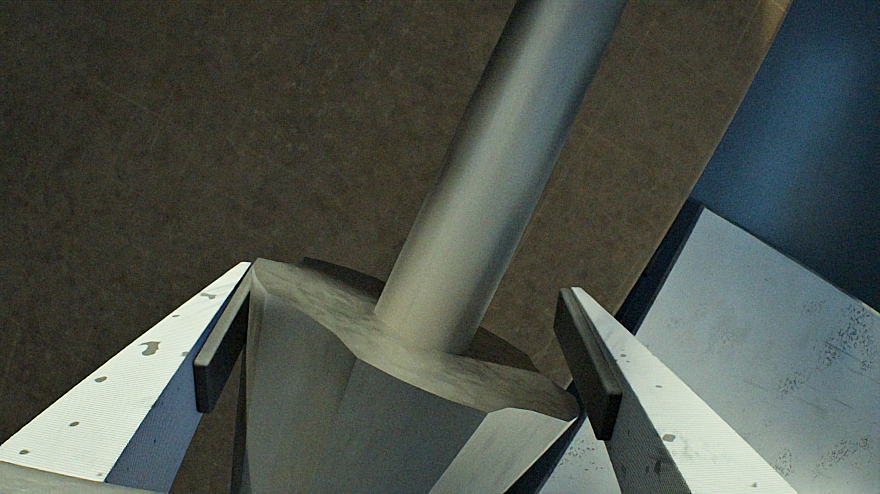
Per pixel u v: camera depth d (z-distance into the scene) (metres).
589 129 0.199
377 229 0.203
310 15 0.185
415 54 0.190
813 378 0.293
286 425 0.091
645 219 0.207
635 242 0.209
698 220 0.267
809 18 1.021
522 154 0.095
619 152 0.201
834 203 1.113
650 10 0.190
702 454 0.062
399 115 0.194
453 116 0.195
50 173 0.191
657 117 0.199
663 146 0.201
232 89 0.189
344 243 0.203
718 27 0.192
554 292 0.211
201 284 0.204
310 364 0.087
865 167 1.099
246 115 0.191
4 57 0.180
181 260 0.201
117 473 0.054
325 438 0.084
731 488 0.057
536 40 0.094
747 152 1.078
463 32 0.189
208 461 0.220
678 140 0.201
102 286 0.202
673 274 0.273
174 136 0.191
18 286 0.200
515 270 0.209
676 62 0.195
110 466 0.052
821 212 1.116
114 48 0.183
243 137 0.193
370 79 0.191
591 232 0.207
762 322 0.282
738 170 1.085
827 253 1.138
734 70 0.196
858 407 0.301
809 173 1.095
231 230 0.200
